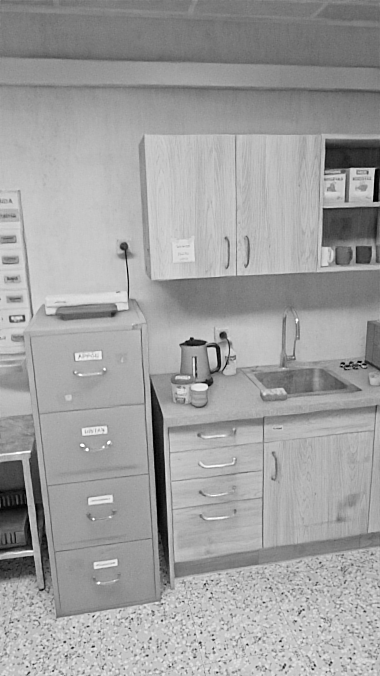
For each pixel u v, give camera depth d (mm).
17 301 2398
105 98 2281
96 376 1930
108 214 2406
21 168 2286
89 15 2190
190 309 2596
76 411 1948
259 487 2258
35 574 2429
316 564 2443
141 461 2052
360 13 2311
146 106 2322
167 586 2325
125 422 1997
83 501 2046
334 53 2423
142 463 2055
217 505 2239
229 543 2300
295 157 2178
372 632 2036
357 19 2382
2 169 2272
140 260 2487
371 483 2370
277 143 2149
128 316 2056
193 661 1927
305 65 2411
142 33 2246
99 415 1970
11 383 2513
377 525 2436
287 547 2446
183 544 2255
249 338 2696
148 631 2074
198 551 2279
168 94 2327
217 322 2641
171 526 2220
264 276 2628
